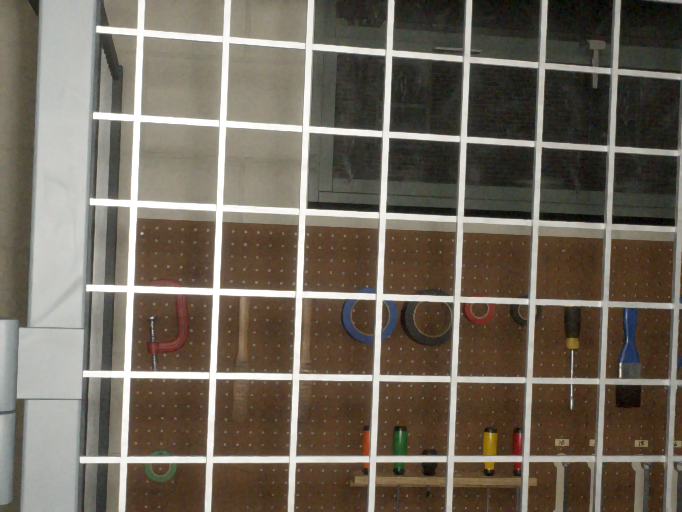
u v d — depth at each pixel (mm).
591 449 2398
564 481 2353
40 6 629
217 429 2275
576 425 2392
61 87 631
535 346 2376
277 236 2290
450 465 700
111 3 2258
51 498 633
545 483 2383
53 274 632
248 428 2285
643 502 2380
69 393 628
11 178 2231
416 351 2337
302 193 677
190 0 2282
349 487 2318
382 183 688
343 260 2336
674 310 733
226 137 2296
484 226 2381
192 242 2264
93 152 1522
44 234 630
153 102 2273
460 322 2351
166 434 2260
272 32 2308
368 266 2320
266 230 2286
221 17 2292
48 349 626
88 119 635
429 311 2340
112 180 2222
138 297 2248
